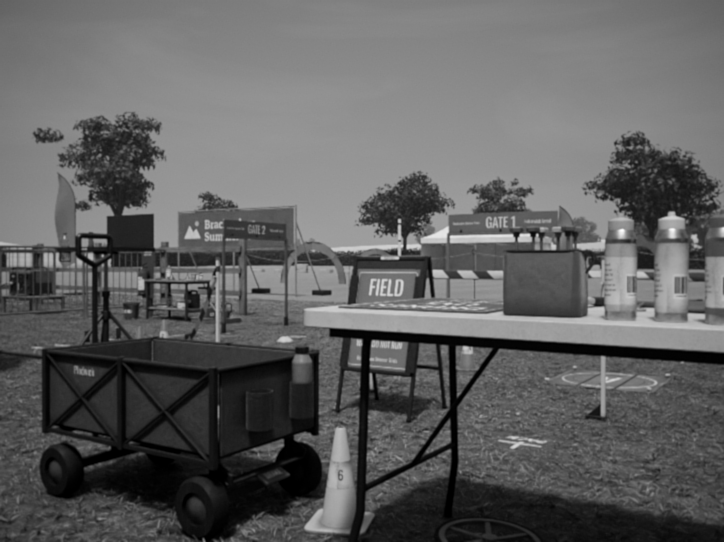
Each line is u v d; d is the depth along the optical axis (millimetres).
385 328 1728
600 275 3907
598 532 2272
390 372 3924
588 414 3935
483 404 4266
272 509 2446
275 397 2410
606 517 2406
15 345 7235
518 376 5387
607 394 4656
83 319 10668
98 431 2496
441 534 2046
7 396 4552
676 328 1372
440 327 1647
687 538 2224
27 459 3096
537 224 7162
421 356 6526
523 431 3561
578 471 2936
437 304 2011
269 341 7742
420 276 3955
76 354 2534
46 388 2636
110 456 2794
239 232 8848
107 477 2843
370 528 2234
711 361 1392
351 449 3275
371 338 1818
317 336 8274
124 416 2410
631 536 2239
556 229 1673
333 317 1811
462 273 4359
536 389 4758
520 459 3101
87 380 2526
